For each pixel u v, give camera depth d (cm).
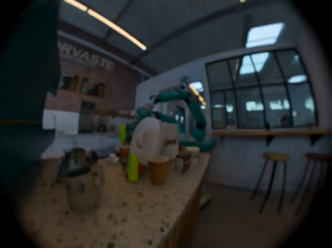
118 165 37.0
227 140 122.4
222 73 349.4
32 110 10.9
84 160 25.0
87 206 11.2
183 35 189.1
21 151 6.7
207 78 152.7
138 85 294.4
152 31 180.6
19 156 6.0
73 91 147.7
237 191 89.1
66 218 7.4
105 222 9.8
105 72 210.1
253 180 84.7
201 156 51.3
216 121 243.3
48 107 108.2
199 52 247.0
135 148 41.6
